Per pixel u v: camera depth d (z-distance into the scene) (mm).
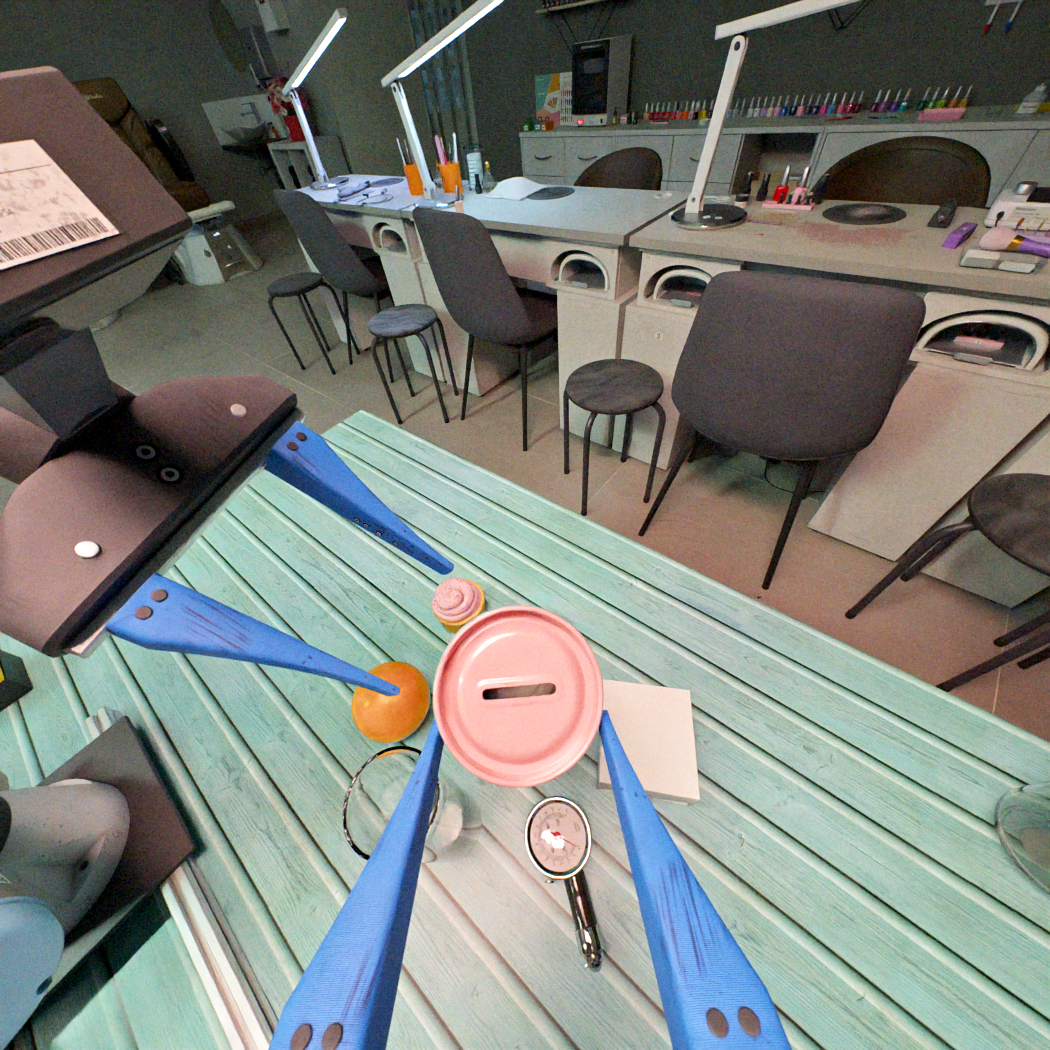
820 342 738
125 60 4036
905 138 1395
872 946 291
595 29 2745
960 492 1058
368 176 2242
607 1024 281
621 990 290
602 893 324
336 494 199
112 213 94
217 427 168
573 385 1307
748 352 825
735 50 940
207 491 164
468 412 2091
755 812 347
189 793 400
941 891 306
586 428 1264
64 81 89
